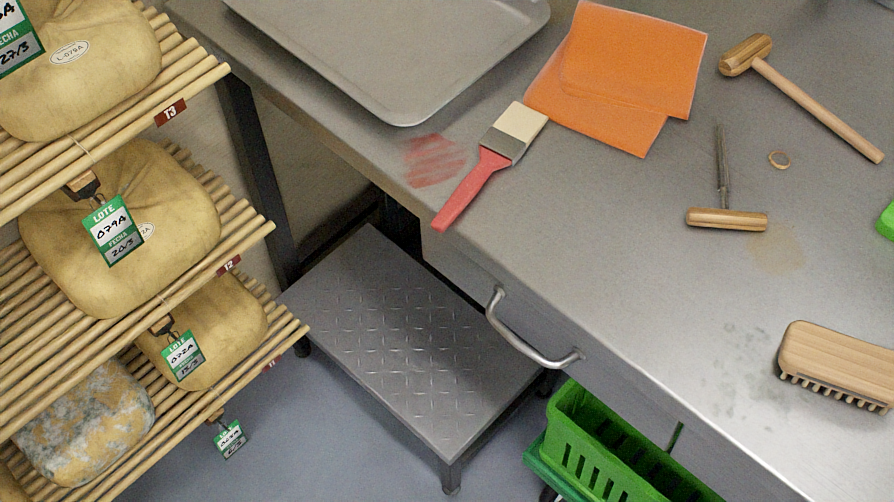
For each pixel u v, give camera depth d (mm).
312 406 1922
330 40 1251
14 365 1185
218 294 1506
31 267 1273
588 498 1638
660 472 1666
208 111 1510
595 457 1492
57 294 1240
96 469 1384
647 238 1069
